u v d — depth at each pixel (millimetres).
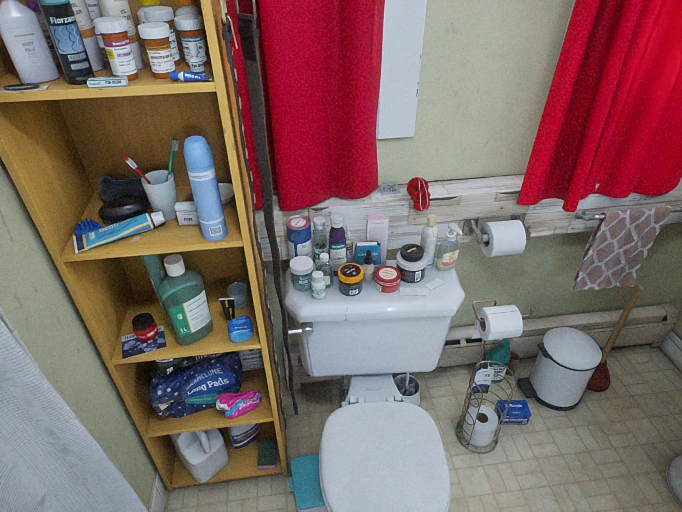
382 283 1325
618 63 1187
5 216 891
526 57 1309
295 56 1114
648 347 2139
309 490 1569
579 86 1300
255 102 894
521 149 1488
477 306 1913
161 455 1563
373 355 1471
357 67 1167
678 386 1974
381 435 1353
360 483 1246
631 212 1476
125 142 1147
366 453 1311
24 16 775
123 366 1303
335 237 1320
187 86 827
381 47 1170
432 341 1438
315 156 1296
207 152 927
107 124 1115
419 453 1310
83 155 1153
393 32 1203
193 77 823
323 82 1201
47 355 989
